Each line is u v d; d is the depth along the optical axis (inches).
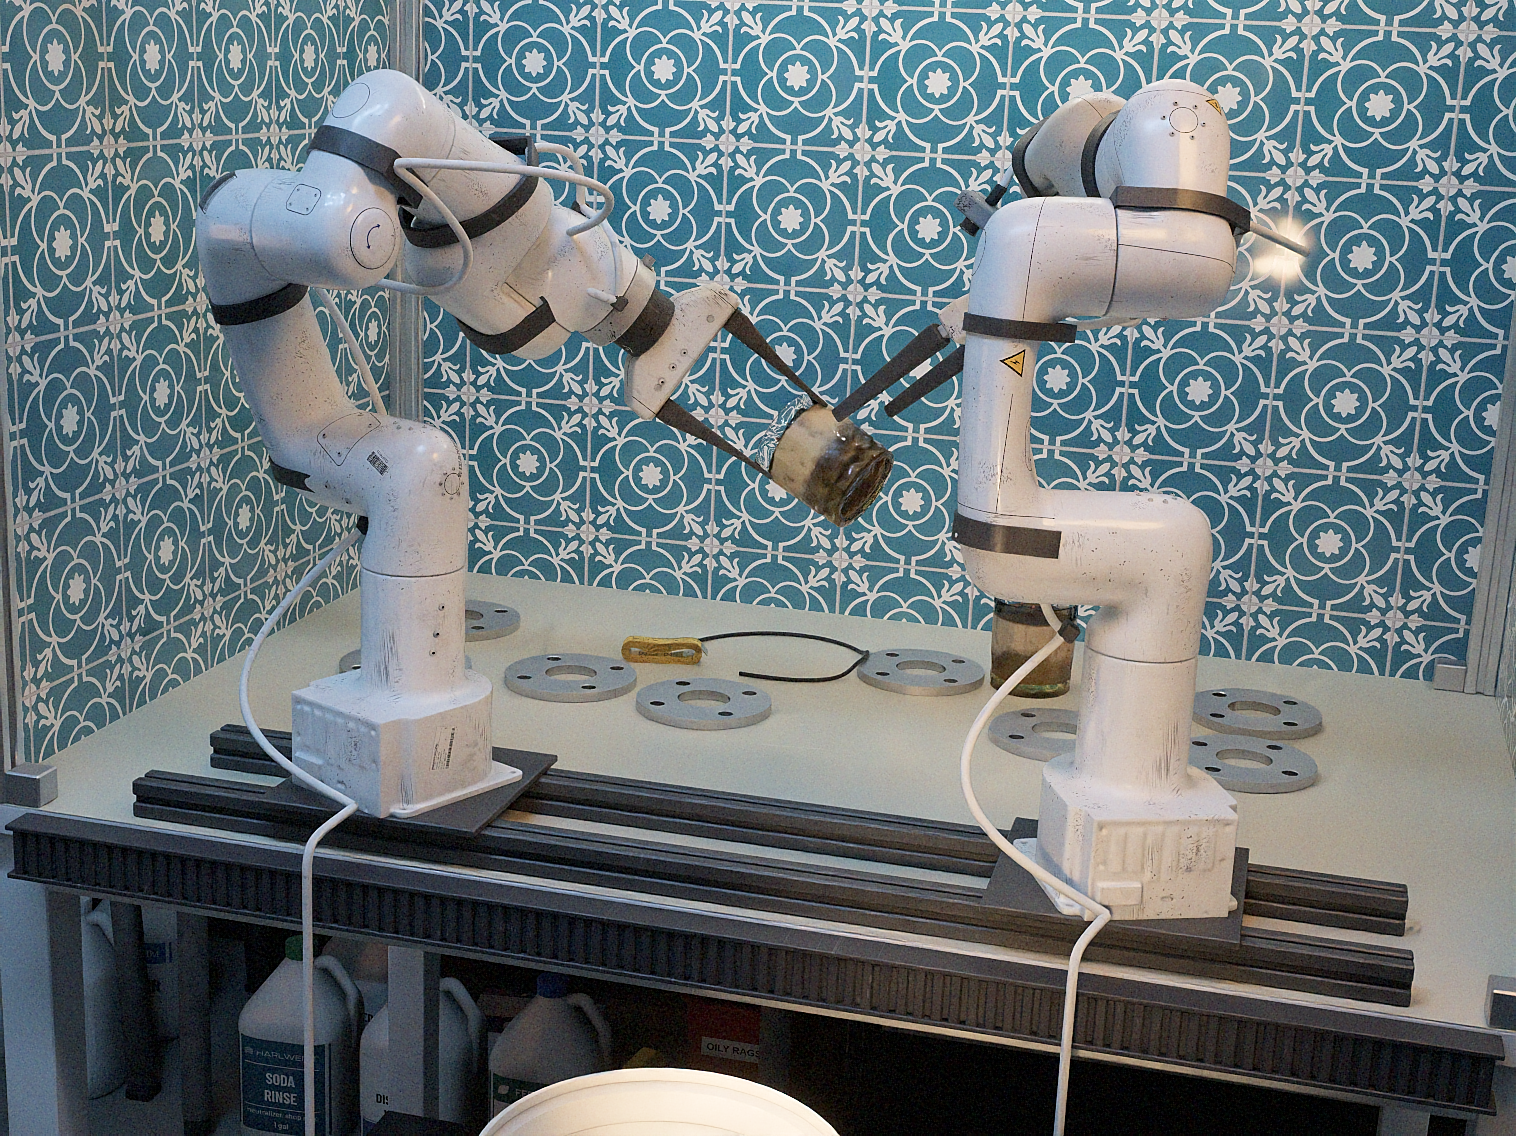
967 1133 102.32
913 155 84.90
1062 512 55.92
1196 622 56.73
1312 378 82.87
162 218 72.45
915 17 83.61
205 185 75.02
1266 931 56.90
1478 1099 53.75
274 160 79.78
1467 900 62.67
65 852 63.46
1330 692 82.40
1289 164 81.22
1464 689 83.06
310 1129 61.49
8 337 64.55
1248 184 81.79
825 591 90.22
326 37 82.83
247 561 81.07
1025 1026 56.55
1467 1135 56.95
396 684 62.56
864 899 58.71
